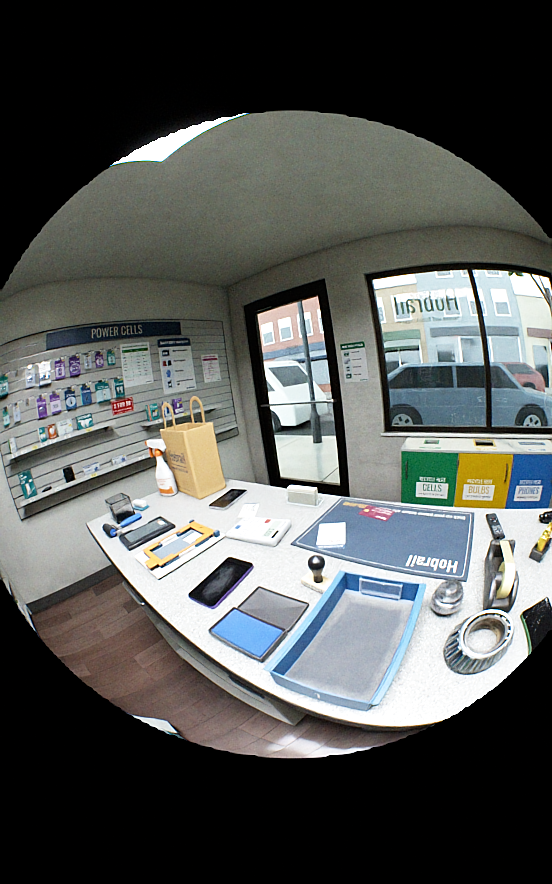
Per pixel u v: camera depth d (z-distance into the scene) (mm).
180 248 1521
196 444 879
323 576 443
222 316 2642
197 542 586
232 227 1406
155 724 286
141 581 460
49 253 693
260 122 355
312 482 2741
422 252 1521
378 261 1745
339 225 1524
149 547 562
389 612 335
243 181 891
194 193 898
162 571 489
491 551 350
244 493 901
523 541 372
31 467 1132
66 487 1275
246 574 487
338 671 243
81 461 1505
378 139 462
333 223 1493
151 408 1935
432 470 1666
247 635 321
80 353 1443
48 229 415
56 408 1297
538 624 145
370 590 386
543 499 1172
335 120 329
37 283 908
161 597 417
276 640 307
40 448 1203
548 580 228
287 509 762
